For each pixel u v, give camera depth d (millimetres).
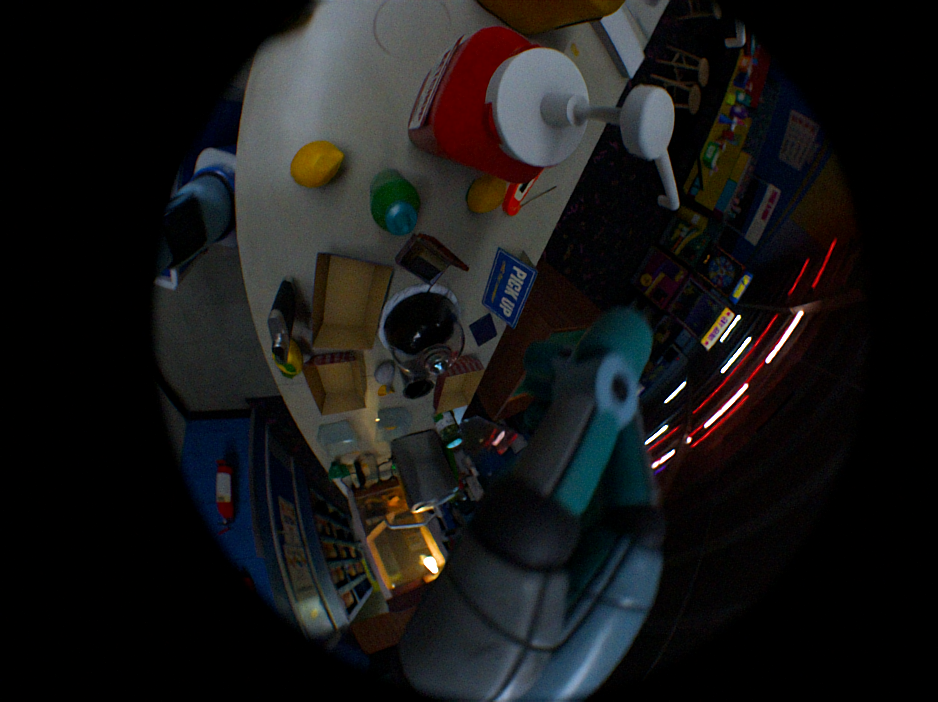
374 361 472
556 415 54
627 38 218
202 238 154
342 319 360
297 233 226
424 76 192
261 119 99
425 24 135
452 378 653
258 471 831
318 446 515
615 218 2331
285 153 151
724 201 2424
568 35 212
